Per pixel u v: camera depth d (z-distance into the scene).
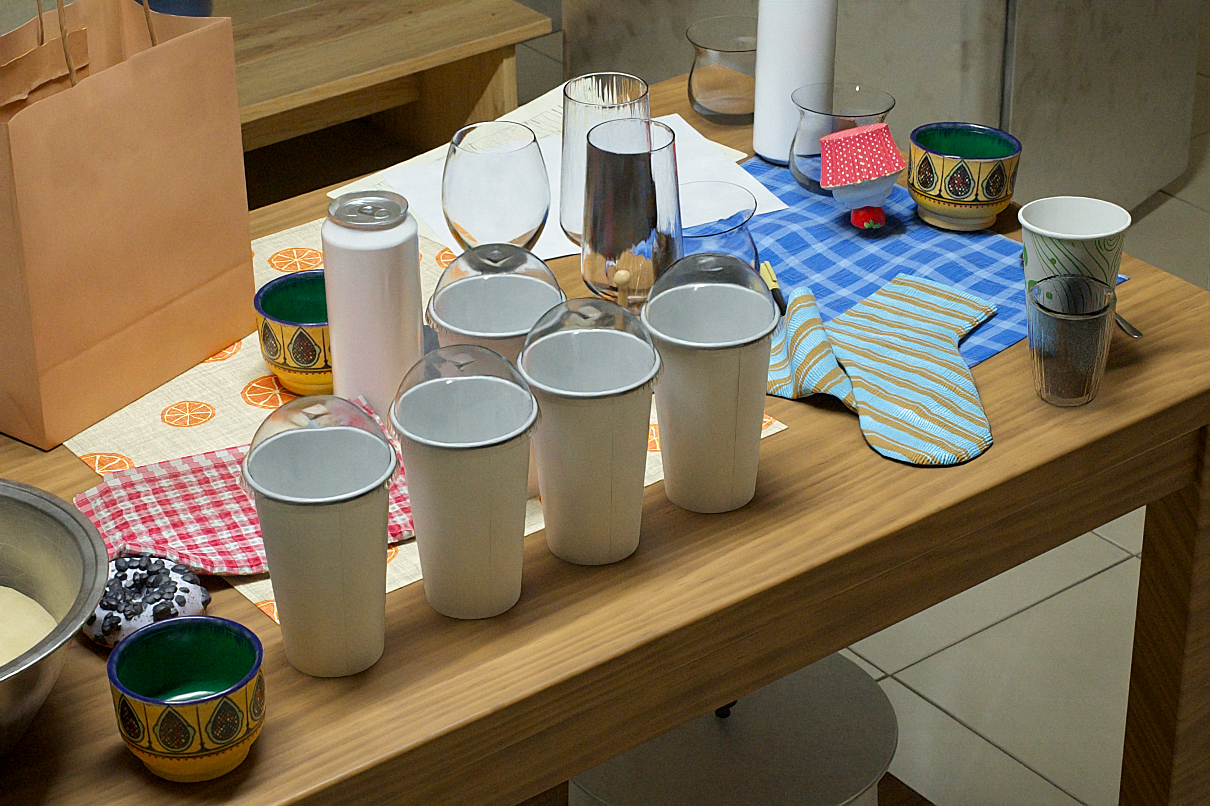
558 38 4.814
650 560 1.753
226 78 1.932
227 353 2.010
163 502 1.804
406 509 1.790
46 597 1.634
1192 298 2.061
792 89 2.243
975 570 1.910
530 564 1.751
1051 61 3.710
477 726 1.610
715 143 2.330
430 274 2.119
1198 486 2.035
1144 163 4.048
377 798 1.582
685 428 1.768
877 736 2.299
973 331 2.018
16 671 1.477
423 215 2.210
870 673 3.092
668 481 1.808
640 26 3.879
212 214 1.960
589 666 1.652
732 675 1.790
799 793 2.230
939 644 3.140
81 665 1.661
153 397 1.953
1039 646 3.132
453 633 1.684
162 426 1.916
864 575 1.781
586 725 1.720
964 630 3.164
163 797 1.544
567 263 2.133
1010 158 2.132
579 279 2.108
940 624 3.176
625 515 1.735
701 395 1.749
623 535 1.743
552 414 1.690
